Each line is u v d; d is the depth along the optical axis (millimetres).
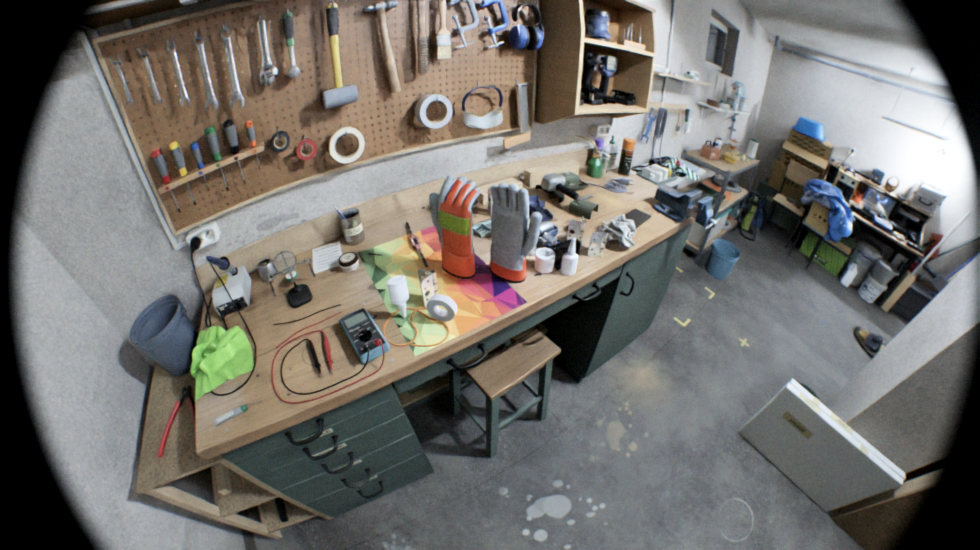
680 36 1520
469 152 1239
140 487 408
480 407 1548
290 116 760
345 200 1048
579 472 1270
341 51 738
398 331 766
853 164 2254
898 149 1743
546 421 1487
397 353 715
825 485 847
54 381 351
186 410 612
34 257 367
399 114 969
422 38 818
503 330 894
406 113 981
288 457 658
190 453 520
